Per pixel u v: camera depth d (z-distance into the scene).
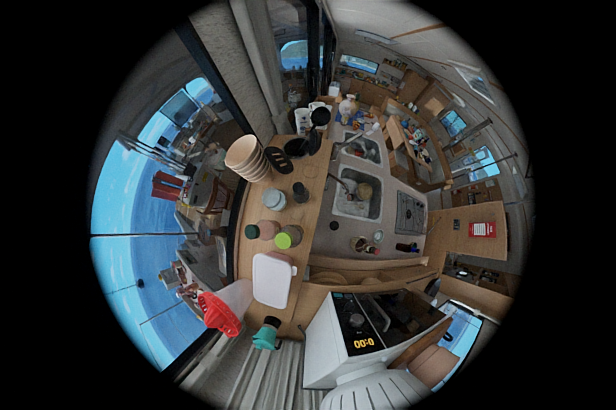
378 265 0.464
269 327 0.181
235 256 0.291
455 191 0.903
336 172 0.658
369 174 0.653
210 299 0.089
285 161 0.258
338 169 0.661
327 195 0.634
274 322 0.215
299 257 0.303
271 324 0.200
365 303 0.196
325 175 0.344
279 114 0.298
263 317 0.244
